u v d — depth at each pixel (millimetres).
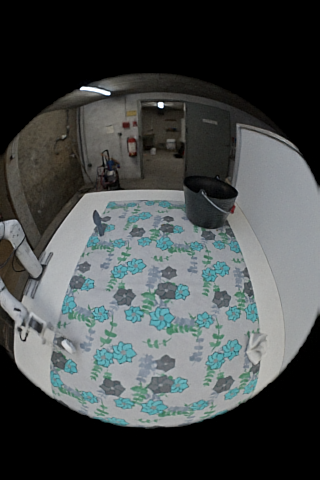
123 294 608
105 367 401
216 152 2569
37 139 1254
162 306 576
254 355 358
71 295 606
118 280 663
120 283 650
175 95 1702
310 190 247
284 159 379
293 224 451
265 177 636
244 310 529
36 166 1576
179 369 398
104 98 1694
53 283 645
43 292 605
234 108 1591
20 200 1403
